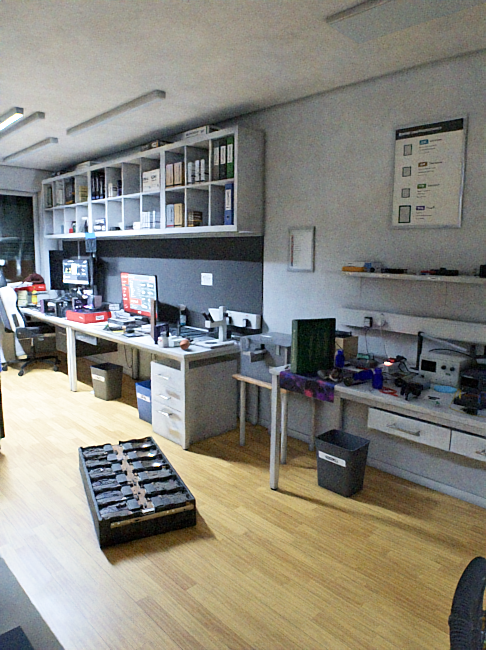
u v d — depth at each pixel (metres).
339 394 2.446
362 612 1.870
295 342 2.627
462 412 2.023
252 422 3.947
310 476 3.053
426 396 2.249
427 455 2.898
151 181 4.283
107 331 4.195
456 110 2.569
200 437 3.607
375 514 2.603
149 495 2.507
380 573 2.109
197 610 1.875
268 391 3.861
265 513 2.609
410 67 2.718
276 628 1.786
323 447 2.852
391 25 2.141
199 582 2.042
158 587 2.005
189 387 3.472
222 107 3.571
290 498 2.774
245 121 3.753
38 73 2.862
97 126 3.932
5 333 5.817
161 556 2.218
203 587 2.011
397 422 2.207
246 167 3.514
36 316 5.381
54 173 5.839
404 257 2.887
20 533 2.367
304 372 2.667
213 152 3.677
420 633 1.757
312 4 2.036
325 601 1.933
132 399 4.601
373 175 2.983
